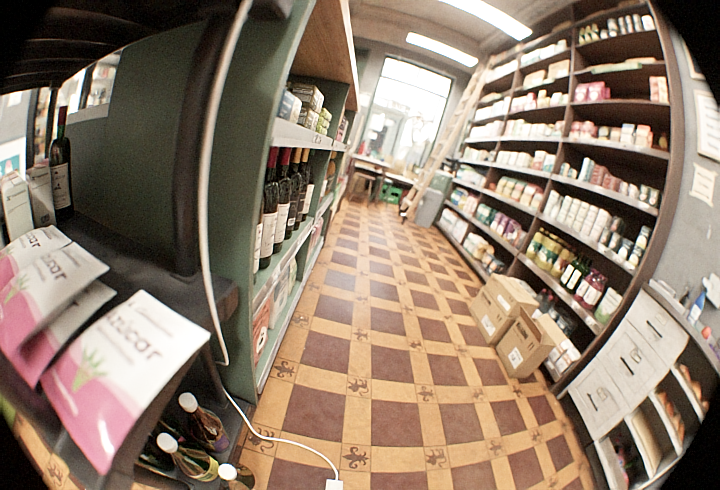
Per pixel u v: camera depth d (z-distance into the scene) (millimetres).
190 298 263
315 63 566
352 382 789
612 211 868
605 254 727
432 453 540
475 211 2438
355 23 3109
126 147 263
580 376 671
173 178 226
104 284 198
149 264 282
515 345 987
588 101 778
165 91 227
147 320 167
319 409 647
